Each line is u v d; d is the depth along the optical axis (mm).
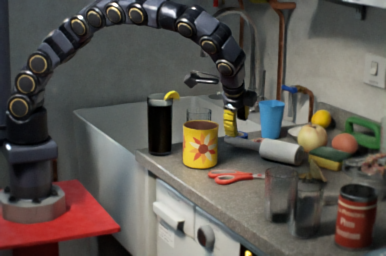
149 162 1716
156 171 1684
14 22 2186
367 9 1845
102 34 2339
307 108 2131
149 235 1848
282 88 2122
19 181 1576
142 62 2431
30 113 1539
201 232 1553
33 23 2217
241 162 1698
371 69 1832
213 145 1645
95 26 1422
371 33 1841
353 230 1201
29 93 1538
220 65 1315
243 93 1380
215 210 1438
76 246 2455
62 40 1497
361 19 1857
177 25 1304
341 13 1945
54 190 1623
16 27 2192
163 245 1816
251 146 1738
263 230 1310
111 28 2350
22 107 1533
